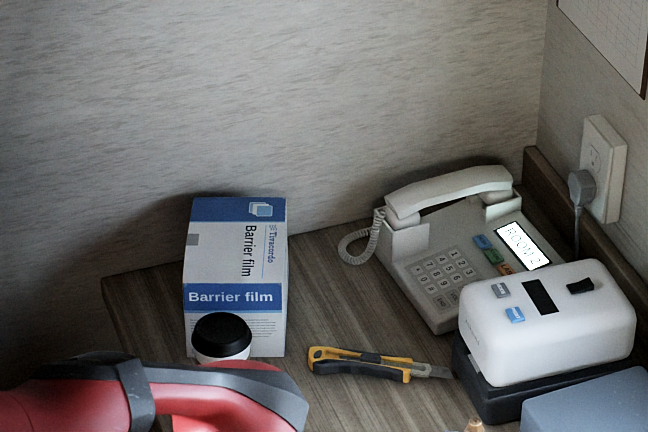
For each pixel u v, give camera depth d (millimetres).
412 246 2052
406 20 2012
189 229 1940
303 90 2009
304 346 1954
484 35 2075
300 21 1950
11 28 1802
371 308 2015
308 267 2074
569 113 2094
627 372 1790
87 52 1857
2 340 2037
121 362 1117
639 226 1974
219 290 1870
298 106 2019
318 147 2068
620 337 1845
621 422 1726
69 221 1977
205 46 1916
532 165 2189
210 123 1980
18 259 1978
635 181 1959
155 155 1974
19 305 2017
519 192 2223
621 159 1961
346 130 2071
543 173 2162
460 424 1859
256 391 1226
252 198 1995
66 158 1925
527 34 2102
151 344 1944
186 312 1887
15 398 1036
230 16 1907
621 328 1837
